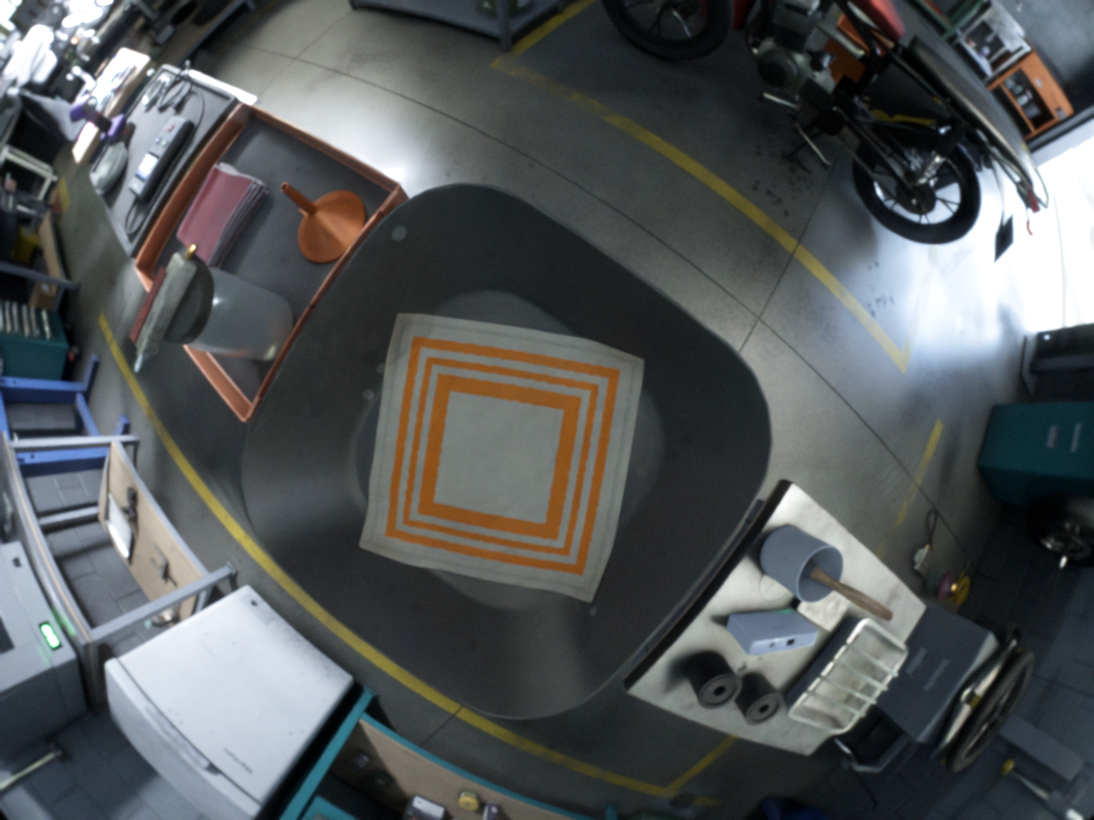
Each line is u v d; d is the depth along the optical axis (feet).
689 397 1.236
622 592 1.173
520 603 1.358
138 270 1.518
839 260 4.284
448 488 1.373
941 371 4.230
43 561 1.348
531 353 1.390
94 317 4.291
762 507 1.697
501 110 4.357
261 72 4.445
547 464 1.376
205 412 4.221
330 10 4.497
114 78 1.344
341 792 3.216
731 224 4.296
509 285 1.362
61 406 3.954
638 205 4.302
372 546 1.286
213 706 2.099
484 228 1.160
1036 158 4.366
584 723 4.069
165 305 0.926
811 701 1.526
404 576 1.271
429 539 1.366
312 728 2.792
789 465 4.191
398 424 1.382
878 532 4.149
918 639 3.289
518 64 4.391
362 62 4.415
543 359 1.389
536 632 1.260
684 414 1.281
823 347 4.241
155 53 3.923
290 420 1.128
